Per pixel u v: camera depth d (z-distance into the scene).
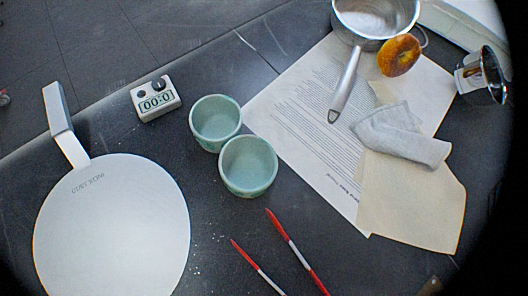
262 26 0.578
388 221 0.353
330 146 0.421
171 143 0.434
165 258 0.340
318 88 0.483
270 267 0.332
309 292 0.313
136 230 0.361
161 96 0.453
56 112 0.414
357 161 0.406
